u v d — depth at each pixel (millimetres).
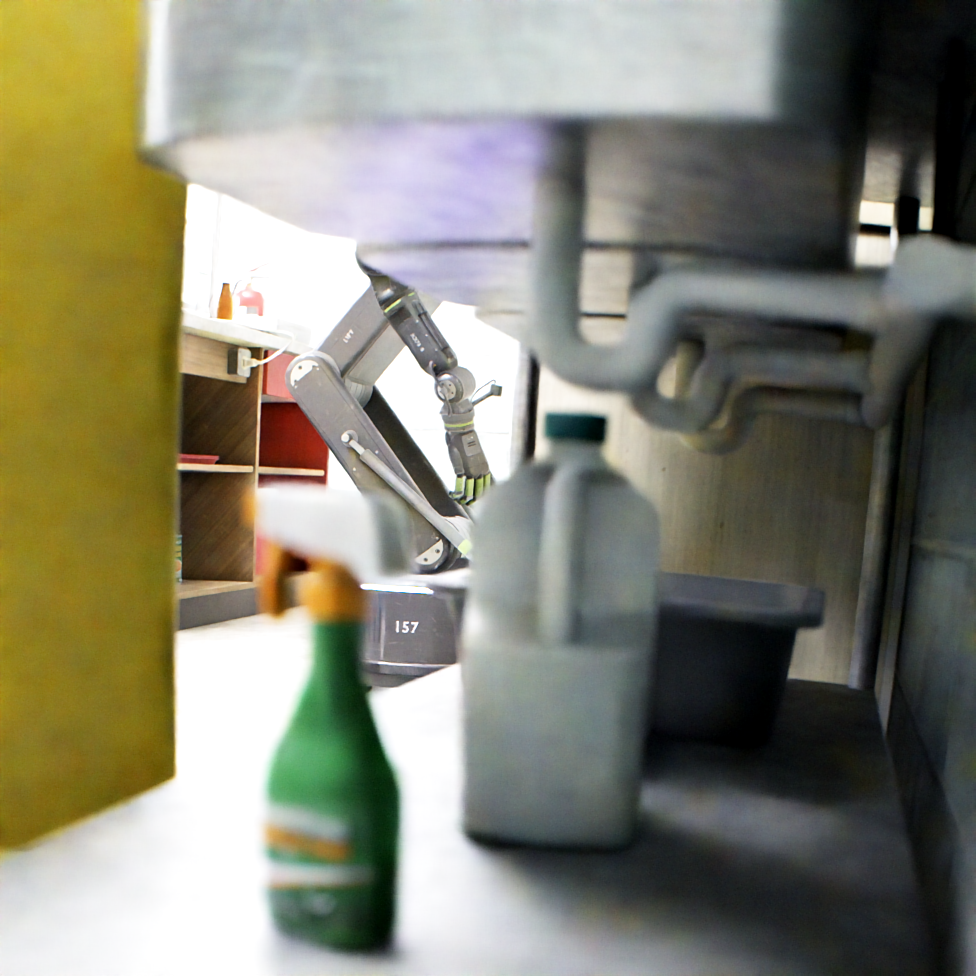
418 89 561
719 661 1113
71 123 829
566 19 528
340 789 568
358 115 574
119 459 954
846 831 883
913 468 1607
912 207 1384
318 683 565
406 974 574
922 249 574
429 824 823
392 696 1303
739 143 574
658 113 542
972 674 864
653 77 532
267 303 4868
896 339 722
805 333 1220
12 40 781
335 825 573
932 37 852
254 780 914
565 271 718
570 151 620
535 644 747
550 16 529
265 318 3522
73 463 942
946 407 1264
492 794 778
